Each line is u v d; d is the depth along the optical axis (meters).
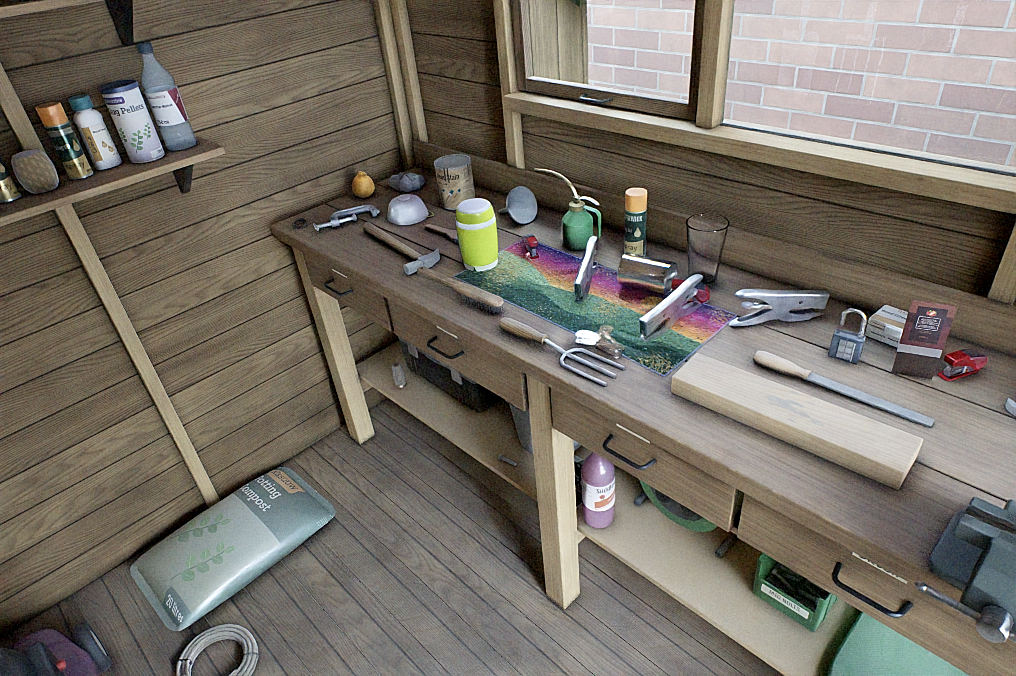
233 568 1.935
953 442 1.038
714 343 1.303
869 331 1.268
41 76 1.509
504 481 2.226
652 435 1.136
